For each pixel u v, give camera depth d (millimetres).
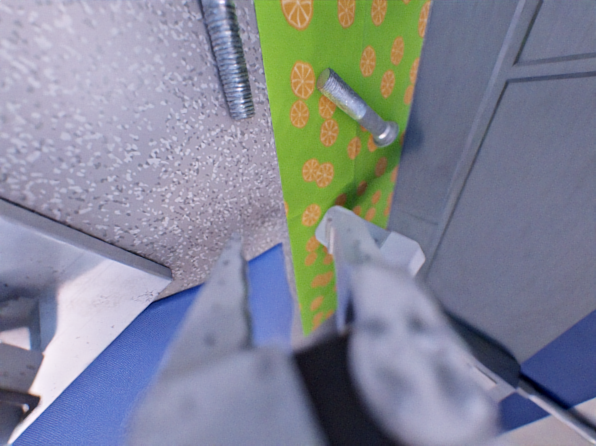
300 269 289
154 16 109
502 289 289
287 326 333
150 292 152
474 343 339
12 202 106
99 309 136
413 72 257
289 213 229
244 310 63
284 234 240
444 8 225
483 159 249
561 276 233
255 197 194
